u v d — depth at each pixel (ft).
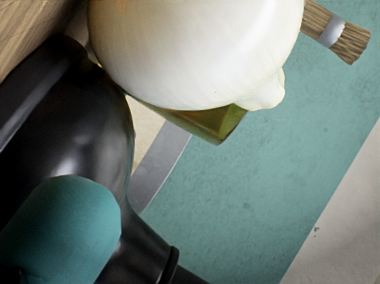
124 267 0.632
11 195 0.514
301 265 2.019
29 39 0.568
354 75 2.047
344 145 2.037
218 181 2.024
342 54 1.648
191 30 0.556
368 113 2.043
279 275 2.016
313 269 2.019
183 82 0.576
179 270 0.682
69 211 0.364
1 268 0.345
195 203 2.020
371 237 2.027
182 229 2.015
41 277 0.339
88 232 0.363
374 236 2.028
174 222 2.016
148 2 0.569
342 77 2.046
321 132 2.037
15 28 0.499
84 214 0.367
